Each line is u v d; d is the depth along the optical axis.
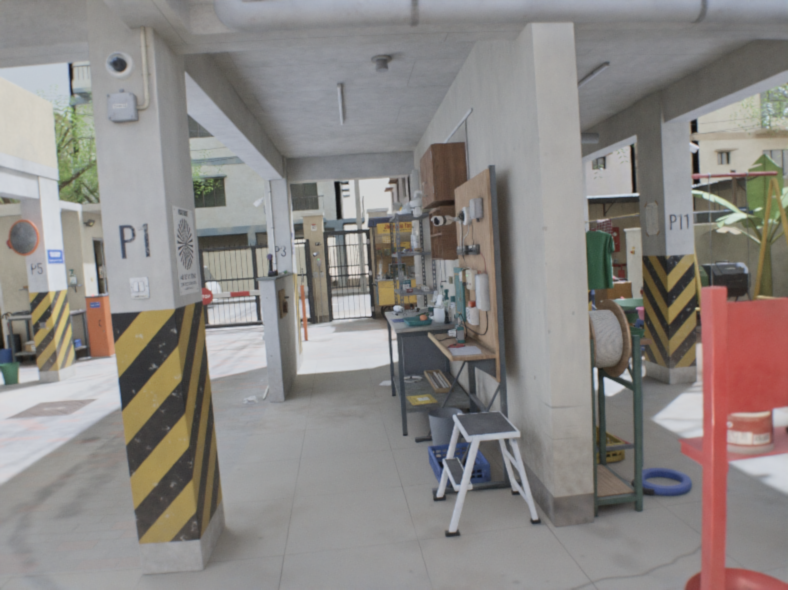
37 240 6.643
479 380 4.142
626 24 2.556
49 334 6.974
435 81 4.271
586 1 2.127
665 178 4.886
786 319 0.941
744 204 9.627
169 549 2.409
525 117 2.646
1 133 6.055
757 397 0.946
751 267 8.148
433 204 4.341
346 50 3.494
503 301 3.305
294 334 6.662
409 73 4.038
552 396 2.573
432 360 5.436
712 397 0.915
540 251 2.582
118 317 2.324
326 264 11.774
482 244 3.184
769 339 0.941
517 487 2.896
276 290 5.417
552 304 2.542
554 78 2.472
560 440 2.591
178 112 2.563
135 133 2.278
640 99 5.146
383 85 4.290
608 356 2.725
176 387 2.363
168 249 2.322
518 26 2.529
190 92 3.172
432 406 4.172
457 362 5.042
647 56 3.913
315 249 11.738
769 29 2.658
